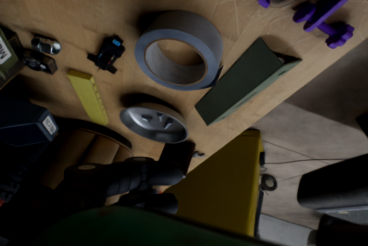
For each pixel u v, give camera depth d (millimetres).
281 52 278
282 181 3173
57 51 370
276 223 5406
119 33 316
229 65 319
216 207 1791
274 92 344
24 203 490
